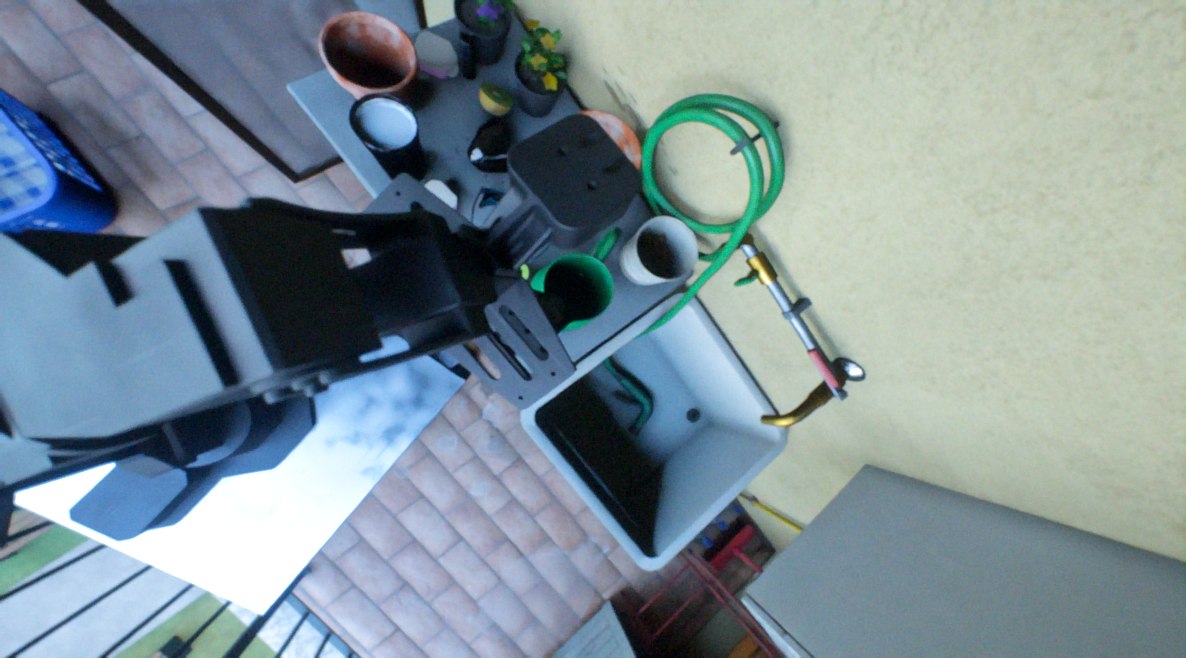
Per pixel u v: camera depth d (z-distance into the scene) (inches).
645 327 32.07
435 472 57.43
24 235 4.02
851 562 24.30
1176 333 12.23
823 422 31.33
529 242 6.66
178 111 49.91
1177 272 11.40
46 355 4.06
